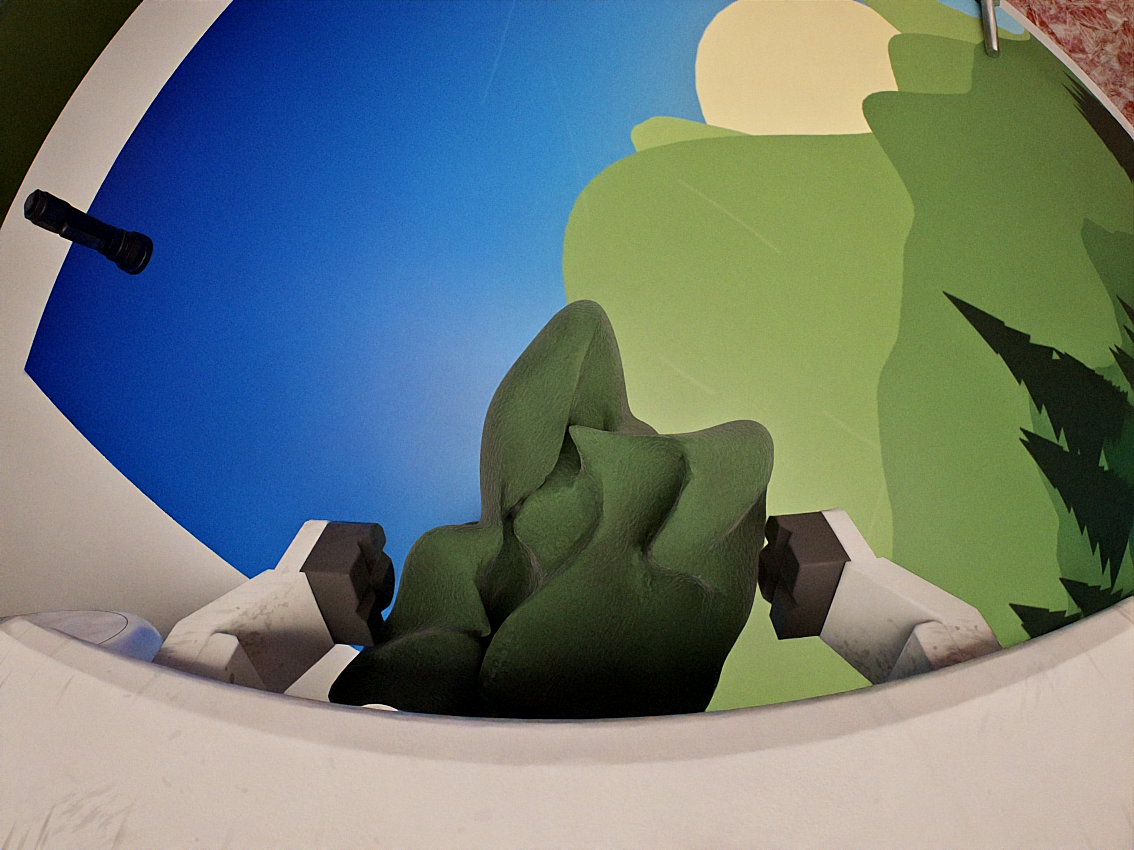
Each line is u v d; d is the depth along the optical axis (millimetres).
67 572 344
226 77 367
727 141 355
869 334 346
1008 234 350
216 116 364
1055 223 351
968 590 334
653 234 352
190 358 351
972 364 344
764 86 358
